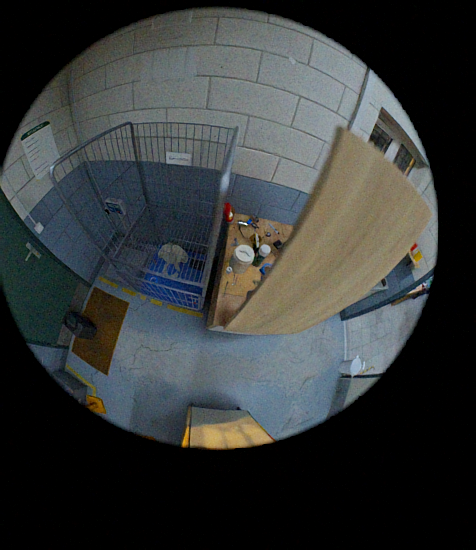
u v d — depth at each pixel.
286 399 0.809
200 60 0.469
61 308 0.889
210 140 0.860
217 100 0.656
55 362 0.522
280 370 1.084
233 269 0.899
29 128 0.319
